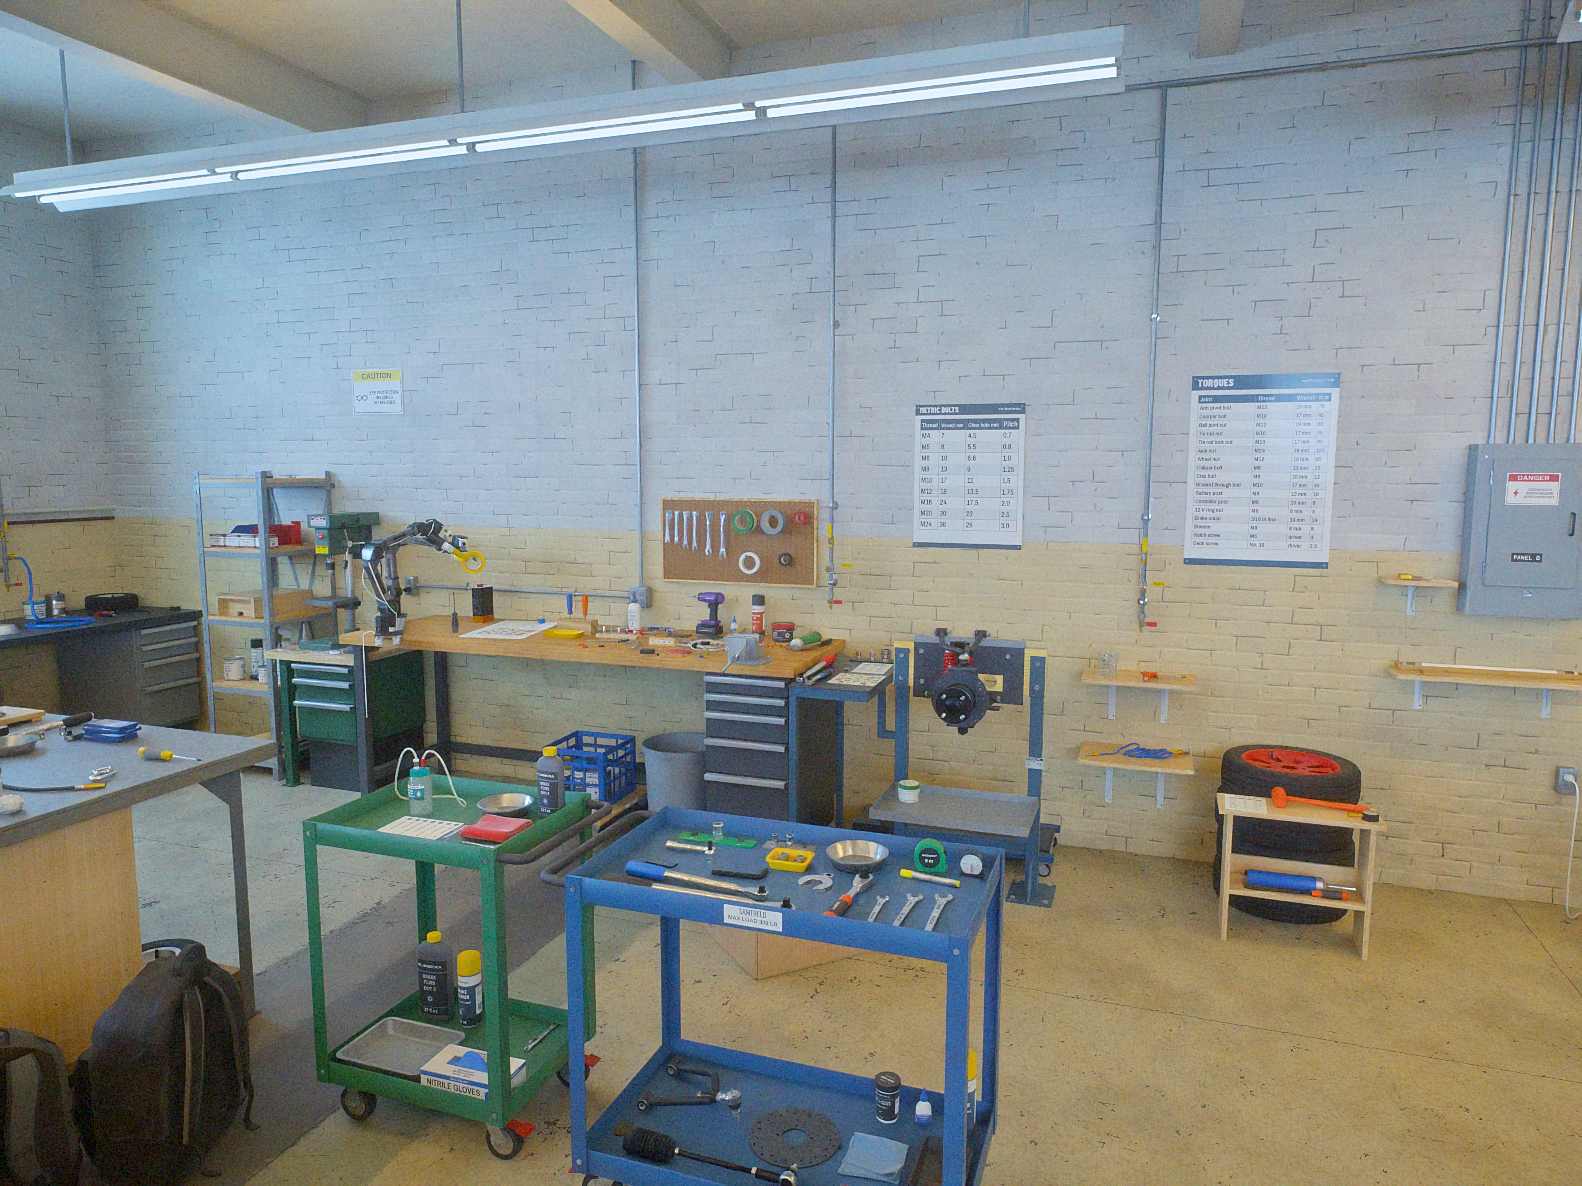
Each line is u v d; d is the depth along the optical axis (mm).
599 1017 3277
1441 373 4058
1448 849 4236
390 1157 2615
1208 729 4499
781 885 2359
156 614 6193
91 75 5237
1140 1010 3325
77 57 5004
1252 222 4222
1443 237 4005
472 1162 2597
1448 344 4039
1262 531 4334
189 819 5083
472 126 3895
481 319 5508
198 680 6388
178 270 6180
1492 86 3899
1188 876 4405
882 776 5032
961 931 2129
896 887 2349
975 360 4659
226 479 5586
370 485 5878
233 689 5739
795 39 4772
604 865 2446
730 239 4987
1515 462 3897
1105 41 3142
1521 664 4077
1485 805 4174
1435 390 4071
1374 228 4079
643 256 5151
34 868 2670
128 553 6584
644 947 3751
